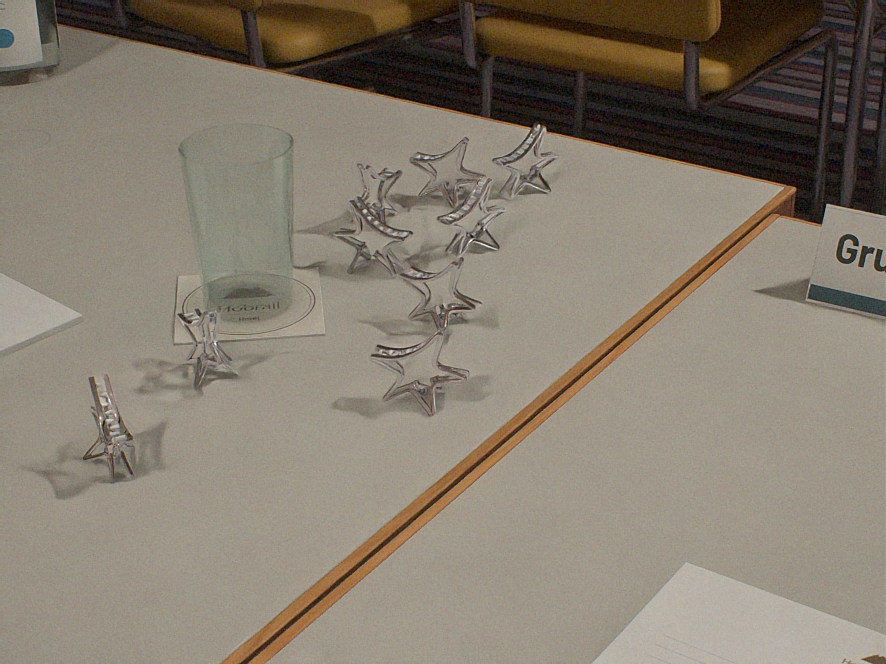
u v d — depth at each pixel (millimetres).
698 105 2208
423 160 1141
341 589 763
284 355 960
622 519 809
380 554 787
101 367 951
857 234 993
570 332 979
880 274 987
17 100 1347
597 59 2282
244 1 2274
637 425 886
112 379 939
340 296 1026
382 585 765
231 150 1242
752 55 2279
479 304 968
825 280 1004
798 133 3240
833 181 3028
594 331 980
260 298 1020
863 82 2425
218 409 908
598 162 1209
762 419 889
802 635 720
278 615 747
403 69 3606
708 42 2293
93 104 1335
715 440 871
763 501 820
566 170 1197
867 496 823
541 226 1112
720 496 825
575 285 1034
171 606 753
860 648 711
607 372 937
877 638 717
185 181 1190
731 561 777
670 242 1087
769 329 979
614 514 813
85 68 1413
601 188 1167
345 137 1261
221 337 976
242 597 759
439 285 1037
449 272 1053
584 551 786
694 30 2131
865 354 950
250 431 887
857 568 770
